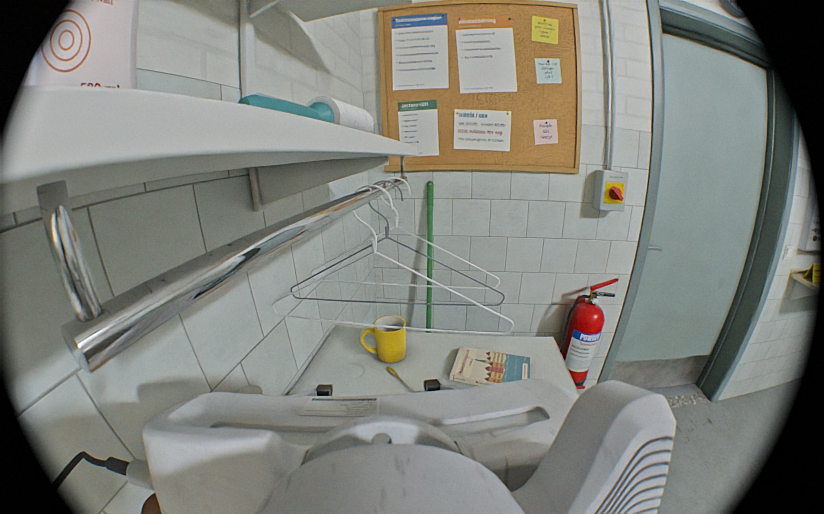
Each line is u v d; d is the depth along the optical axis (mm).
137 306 74
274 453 71
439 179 1073
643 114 829
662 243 1119
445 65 911
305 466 55
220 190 387
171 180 297
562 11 755
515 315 1202
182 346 317
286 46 508
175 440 66
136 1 85
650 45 726
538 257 1098
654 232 1113
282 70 510
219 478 65
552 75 849
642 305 1240
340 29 758
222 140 85
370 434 80
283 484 51
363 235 1095
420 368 647
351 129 207
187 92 298
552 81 856
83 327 55
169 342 297
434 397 133
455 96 945
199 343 348
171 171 142
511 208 1056
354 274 1006
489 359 636
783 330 895
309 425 103
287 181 445
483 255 1140
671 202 1048
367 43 943
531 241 1083
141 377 250
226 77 367
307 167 431
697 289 1140
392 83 967
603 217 991
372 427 81
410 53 916
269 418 106
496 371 595
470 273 1177
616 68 797
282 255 566
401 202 1131
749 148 838
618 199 875
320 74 674
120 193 229
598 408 55
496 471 74
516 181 1019
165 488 62
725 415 1016
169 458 64
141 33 210
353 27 860
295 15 516
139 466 69
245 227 450
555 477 53
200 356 347
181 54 276
